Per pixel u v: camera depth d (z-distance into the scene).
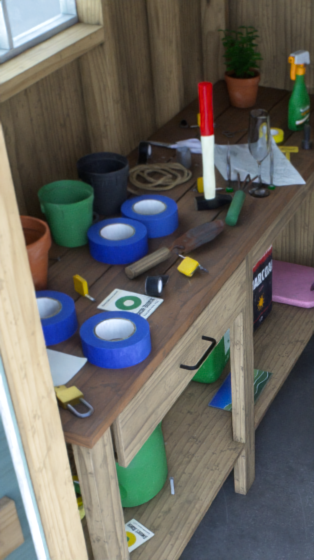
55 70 2.121
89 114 2.450
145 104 2.765
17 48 2.080
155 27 2.659
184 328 1.922
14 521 1.248
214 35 3.010
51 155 2.343
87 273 2.045
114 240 2.067
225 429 2.670
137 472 2.339
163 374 1.877
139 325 1.807
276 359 2.949
